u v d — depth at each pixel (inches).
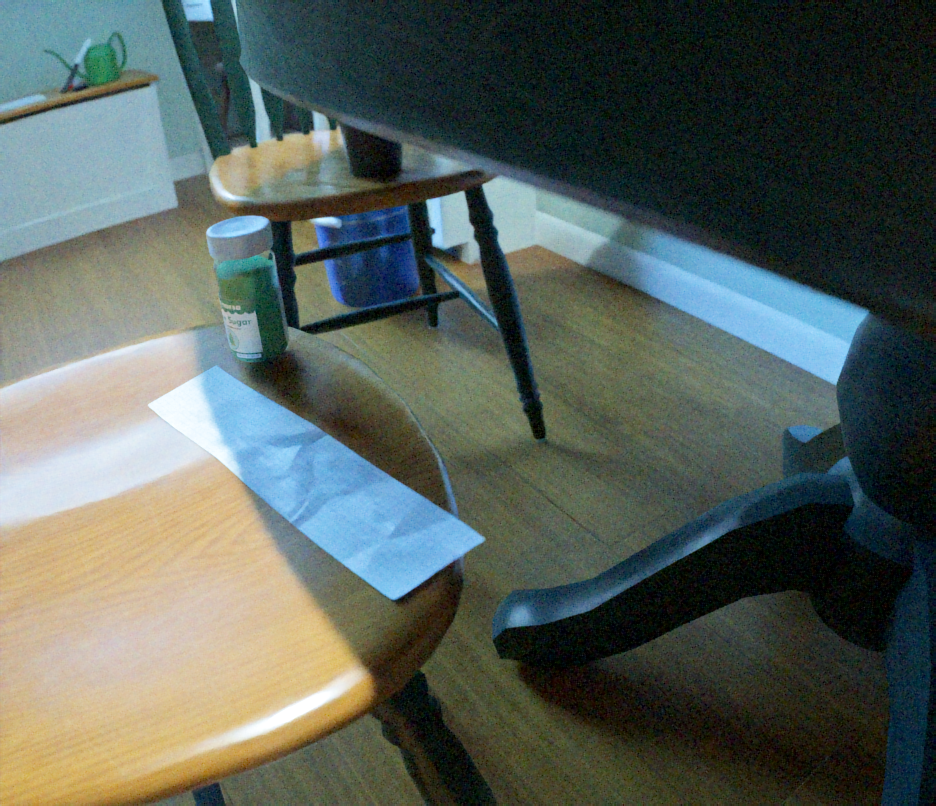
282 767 30.01
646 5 6.50
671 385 53.94
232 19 43.17
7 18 85.49
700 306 62.13
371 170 38.08
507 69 8.46
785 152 5.95
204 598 14.81
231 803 28.49
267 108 46.38
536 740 30.82
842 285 5.88
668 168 7.09
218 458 18.39
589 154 7.92
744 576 28.82
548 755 30.16
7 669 13.11
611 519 42.41
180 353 23.26
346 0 11.12
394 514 16.38
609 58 7.15
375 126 11.53
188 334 24.19
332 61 12.37
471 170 38.74
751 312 57.71
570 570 39.26
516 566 39.72
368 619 13.88
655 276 65.39
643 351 58.24
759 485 44.09
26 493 17.92
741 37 5.84
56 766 11.07
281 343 22.20
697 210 6.92
